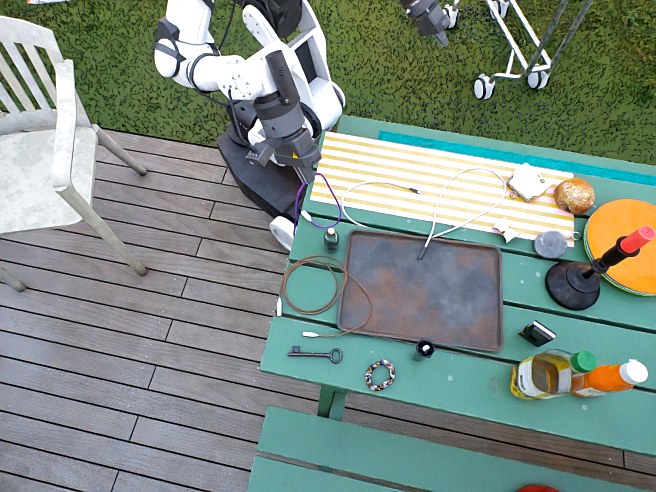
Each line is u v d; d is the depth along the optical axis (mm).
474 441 1673
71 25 2580
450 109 2312
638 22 2562
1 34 1488
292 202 1884
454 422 1701
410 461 1258
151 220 2060
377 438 1283
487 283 1163
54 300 1907
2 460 1656
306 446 1275
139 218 2065
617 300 1143
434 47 2474
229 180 2146
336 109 1528
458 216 1243
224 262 1981
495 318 1124
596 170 1646
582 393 1012
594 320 1138
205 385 1761
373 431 1290
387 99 2342
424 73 2396
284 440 1282
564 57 2447
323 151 1335
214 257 1984
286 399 1738
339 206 1157
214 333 1846
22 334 1853
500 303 1124
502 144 1696
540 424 1025
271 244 2007
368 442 1279
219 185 2135
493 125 2269
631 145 2214
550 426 1023
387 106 2323
